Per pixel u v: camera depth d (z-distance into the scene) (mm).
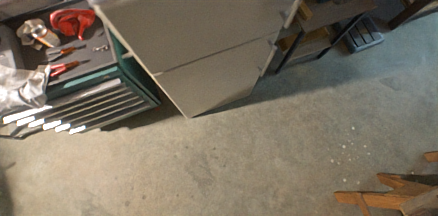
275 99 2034
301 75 2092
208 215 1793
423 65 2117
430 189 1188
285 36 1896
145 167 1886
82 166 1888
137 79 1329
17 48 1092
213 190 1840
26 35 1091
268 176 1867
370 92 2050
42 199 1823
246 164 1891
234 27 819
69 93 1137
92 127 1726
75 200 1821
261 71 1288
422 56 2140
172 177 1865
